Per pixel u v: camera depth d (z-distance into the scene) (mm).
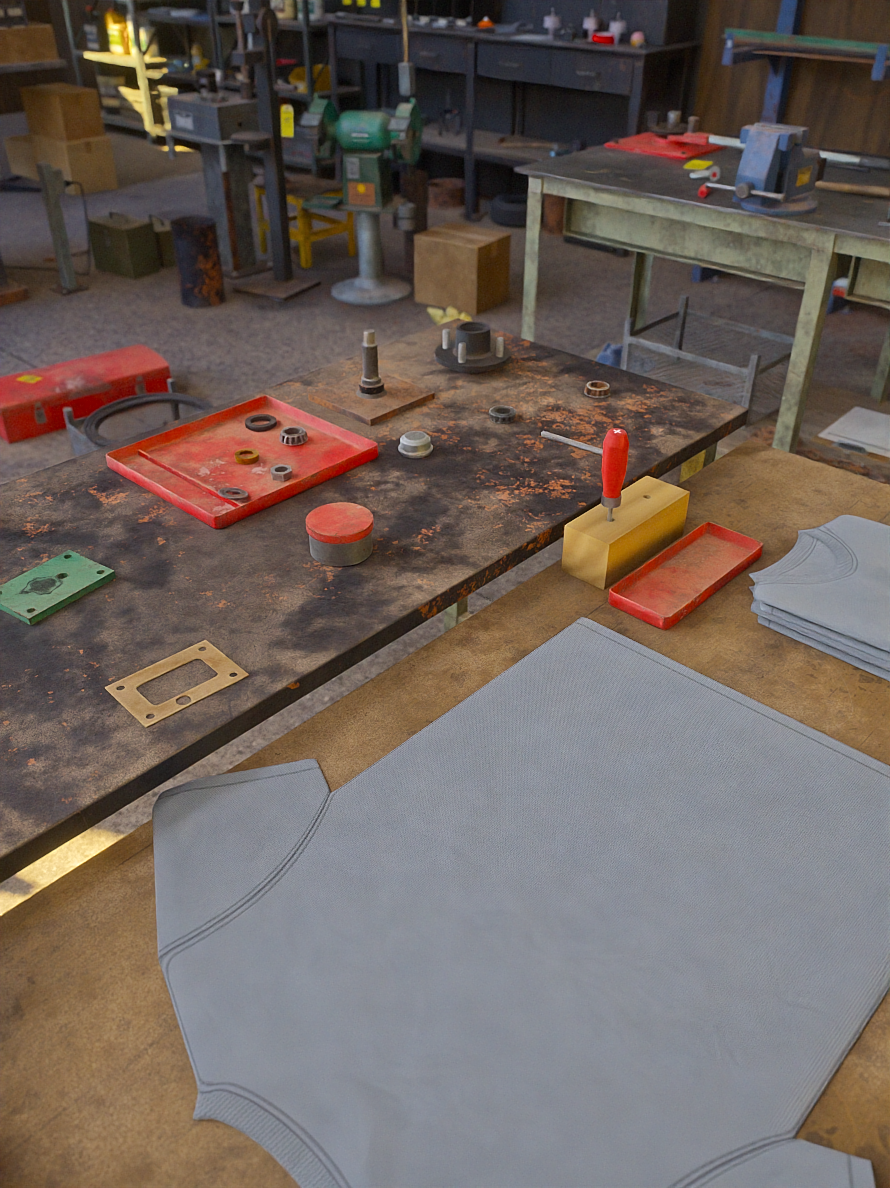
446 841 963
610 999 826
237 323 4491
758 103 4963
